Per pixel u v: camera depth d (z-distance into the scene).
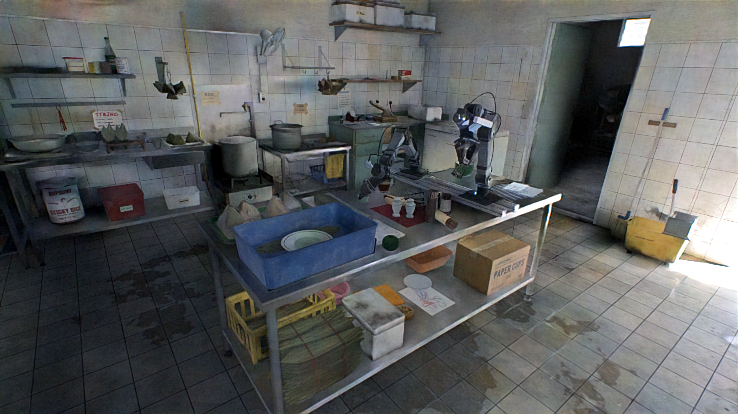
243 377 1.943
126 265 2.938
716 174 3.151
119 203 3.152
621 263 3.215
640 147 3.536
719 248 3.235
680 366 2.117
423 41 5.214
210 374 1.955
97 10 3.082
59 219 3.047
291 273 1.303
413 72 5.372
